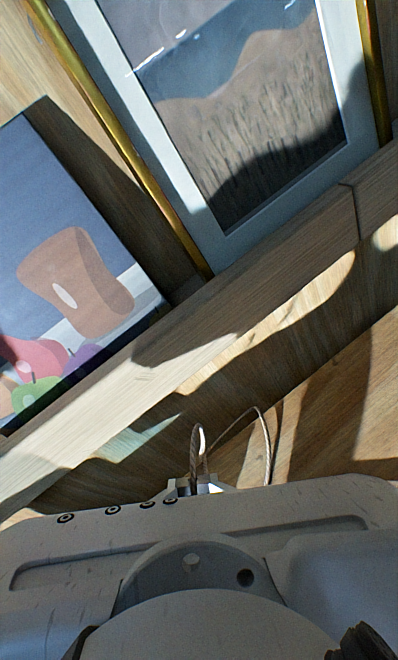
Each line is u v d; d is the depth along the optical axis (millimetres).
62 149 222
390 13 272
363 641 60
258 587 106
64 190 212
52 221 216
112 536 139
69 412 233
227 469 313
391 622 98
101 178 241
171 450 450
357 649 59
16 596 112
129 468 431
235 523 137
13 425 261
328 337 473
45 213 213
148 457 436
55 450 246
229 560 106
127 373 237
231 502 155
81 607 103
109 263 238
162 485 485
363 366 315
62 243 223
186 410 419
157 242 286
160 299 262
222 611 65
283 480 283
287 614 69
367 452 266
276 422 321
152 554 107
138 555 128
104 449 391
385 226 404
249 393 459
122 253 239
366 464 261
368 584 99
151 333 239
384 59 290
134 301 256
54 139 217
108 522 151
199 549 106
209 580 106
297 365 475
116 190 250
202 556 106
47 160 203
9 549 140
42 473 252
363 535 106
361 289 449
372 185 246
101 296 246
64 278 232
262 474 295
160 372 251
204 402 427
